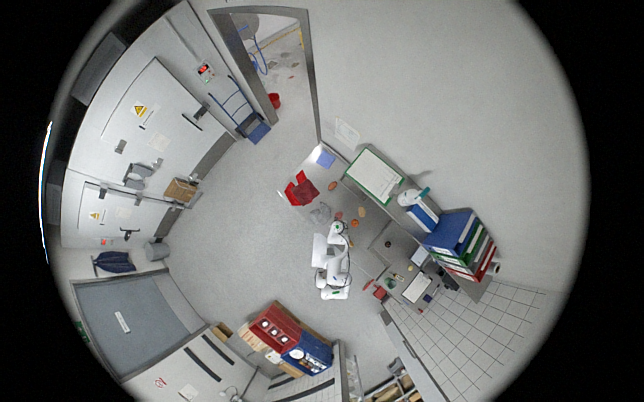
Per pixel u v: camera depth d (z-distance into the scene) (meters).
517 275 0.436
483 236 0.576
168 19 0.562
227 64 1.591
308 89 2.862
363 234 1.463
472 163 0.476
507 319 0.335
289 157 2.608
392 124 0.729
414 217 0.874
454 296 1.026
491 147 0.349
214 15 0.729
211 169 2.651
